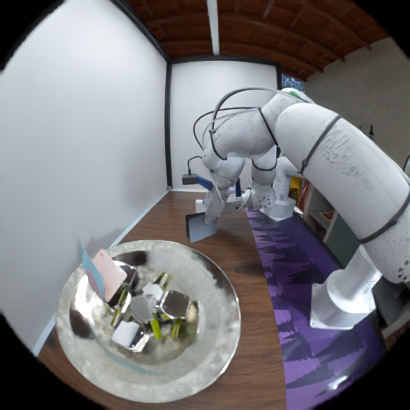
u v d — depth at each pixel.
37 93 0.082
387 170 0.051
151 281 0.260
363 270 0.113
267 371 0.085
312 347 0.103
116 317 0.152
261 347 0.137
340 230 0.869
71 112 0.199
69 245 0.223
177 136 0.858
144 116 0.563
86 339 0.078
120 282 0.190
